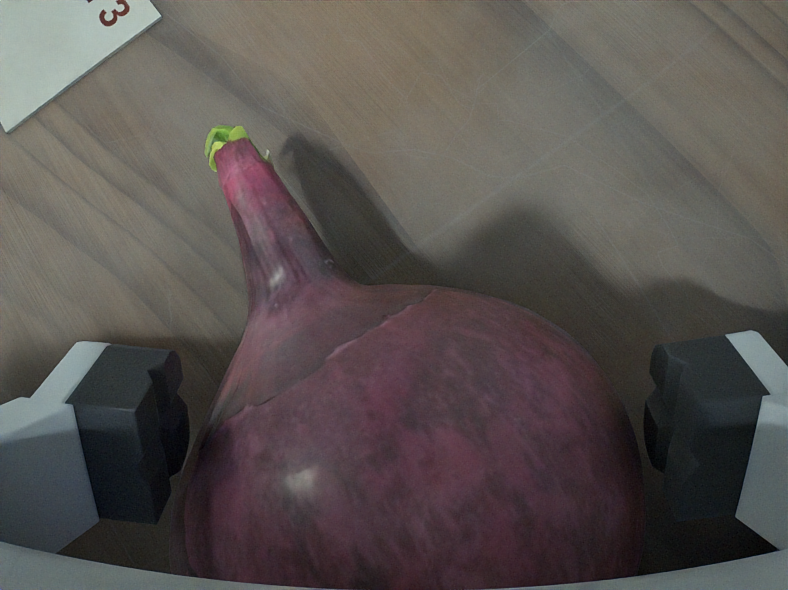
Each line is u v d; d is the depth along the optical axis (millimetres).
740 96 167
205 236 155
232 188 119
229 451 82
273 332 99
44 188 161
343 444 74
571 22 179
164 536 124
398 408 76
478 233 154
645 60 173
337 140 166
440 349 83
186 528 80
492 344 84
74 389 80
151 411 81
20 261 152
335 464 73
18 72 176
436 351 83
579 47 176
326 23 181
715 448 71
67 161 165
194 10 185
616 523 72
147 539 123
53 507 73
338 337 90
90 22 182
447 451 71
